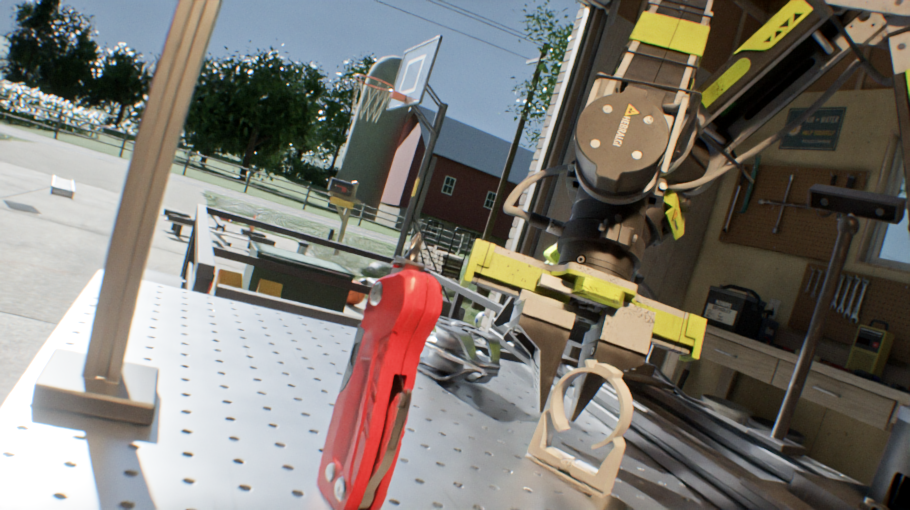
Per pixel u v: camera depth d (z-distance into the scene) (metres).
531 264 0.435
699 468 0.468
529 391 0.648
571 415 0.425
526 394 0.629
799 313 3.129
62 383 0.266
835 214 3.051
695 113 0.432
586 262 0.425
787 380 2.563
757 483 0.393
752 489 0.389
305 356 0.507
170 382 0.348
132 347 0.383
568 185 0.480
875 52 3.024
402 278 0.255
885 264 2.849
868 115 2.993
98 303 0.278
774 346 2.678
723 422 0.638
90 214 6.167
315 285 2.796
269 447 0.309
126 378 0.300
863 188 2.952
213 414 0.325
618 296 0.415
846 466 2.714
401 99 6.610
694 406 0.689
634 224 0.437
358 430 0.260
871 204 0.697
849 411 2.272
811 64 0.503
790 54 0.505
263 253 2.659
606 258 0.424
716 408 3.011
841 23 0.475
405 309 0.251
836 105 3.185
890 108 2.881
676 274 3.862
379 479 0.260
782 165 3.452
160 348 0.401
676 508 0.408
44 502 0.193
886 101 2.908
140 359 0.367
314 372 0.470
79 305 0.429
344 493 0.259
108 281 0.278
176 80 0.276
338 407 0.279
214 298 0.608
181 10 0.266
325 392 0.434
